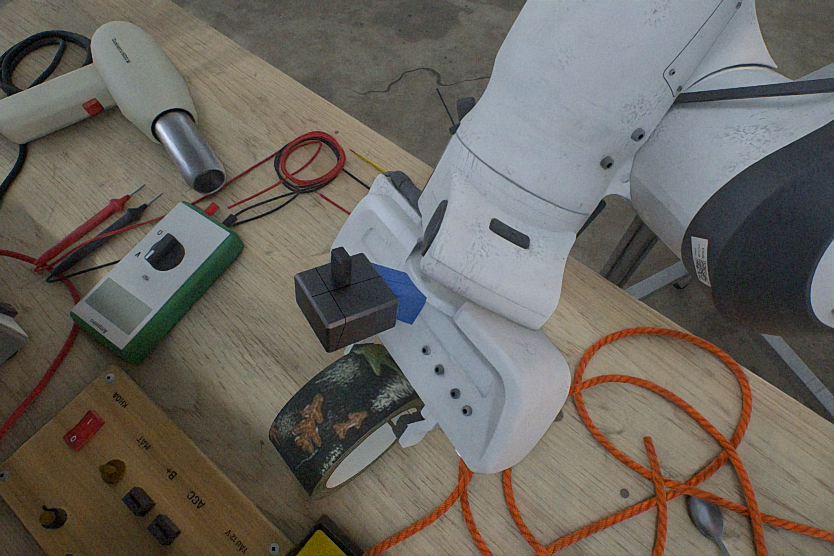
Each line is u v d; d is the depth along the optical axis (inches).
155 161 22.16
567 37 8.98
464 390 11.89
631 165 11.11
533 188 10.01
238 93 23.78
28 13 26.60
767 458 16.33
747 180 8.22
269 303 19.11
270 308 19.02
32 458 16.43
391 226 13.69
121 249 20.28
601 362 17.82
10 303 19.37
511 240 9.75
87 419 16.63
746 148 8.56
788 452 16.39
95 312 17.75
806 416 16.86
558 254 10.17
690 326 53.68
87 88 21.59
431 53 72.14
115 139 22.75
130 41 21.42
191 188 21.49
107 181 21.76
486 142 10.21
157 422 16.83
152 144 22.58
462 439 11.91
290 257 19.94
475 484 16.21
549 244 10.23
